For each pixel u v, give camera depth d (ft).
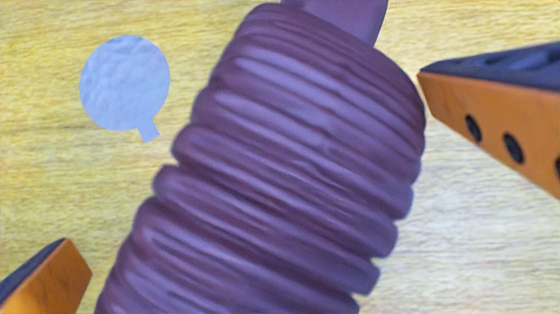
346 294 0.236
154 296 0.229
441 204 1.436
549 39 1.415
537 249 1.372
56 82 1.719
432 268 1.424
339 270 0.227
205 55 1.619
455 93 0.238
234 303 0.227
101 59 1.688
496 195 1.407
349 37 0.288
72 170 1.675
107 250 1.624
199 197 0.221
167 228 0.217
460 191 1.428
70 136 1.688
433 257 1.427
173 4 1.659
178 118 1.617
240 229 0.216
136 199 1.620
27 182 1.706
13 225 1.702
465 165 1.432
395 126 0.249
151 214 0.222
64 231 1.661
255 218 0.217
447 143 1.448
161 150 1.618
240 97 0.225
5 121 1.746
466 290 1.400
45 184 1.691
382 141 0.235
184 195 0.219
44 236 1.674
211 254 0.216
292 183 0.221
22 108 1.737
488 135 0.221
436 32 1.482
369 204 0.234
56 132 1.701
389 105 0.253
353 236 0.223
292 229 0.217
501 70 0.202
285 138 0.221
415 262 1.435
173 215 0.222
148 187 1.616
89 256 1.635
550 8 1.421
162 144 1.620
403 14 1.506
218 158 0.217
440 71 0.257
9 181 1.721
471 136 0.244
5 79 1.763
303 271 0.224
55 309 0.266
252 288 0.222
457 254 1.414
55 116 1.707
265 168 0.220
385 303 1.441
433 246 1.429
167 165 0.225
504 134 0.201
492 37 1.448
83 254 1.639
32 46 1.753
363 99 0.245
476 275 1.398
